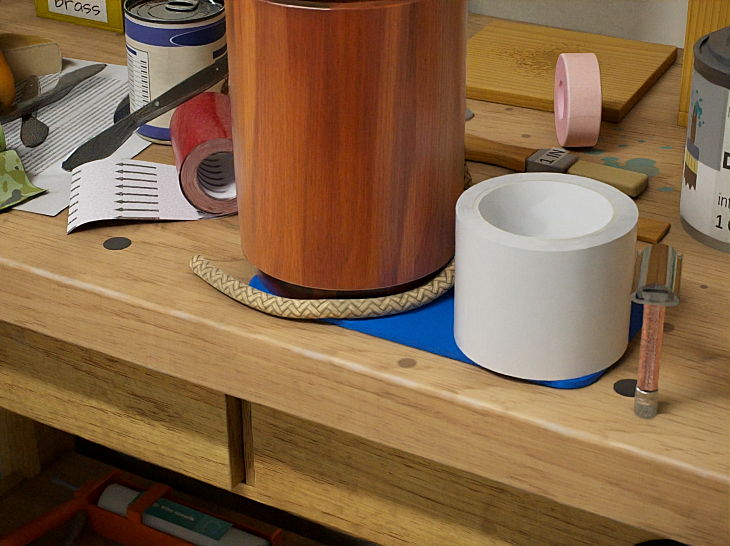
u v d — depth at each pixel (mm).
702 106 940
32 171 1086
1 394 1119
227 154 1069
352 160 831
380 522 967
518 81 1204
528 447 803
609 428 786
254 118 845
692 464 757
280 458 990
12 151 1061
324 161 833
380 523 967
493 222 859
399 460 935
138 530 1718
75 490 1795
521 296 797
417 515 947
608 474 783
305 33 800
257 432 992
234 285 907
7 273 968
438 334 864
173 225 1007
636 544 864
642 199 1033
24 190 1054
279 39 808
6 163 1053
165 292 924
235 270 948
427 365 844
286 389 880
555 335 805
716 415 795
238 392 902
